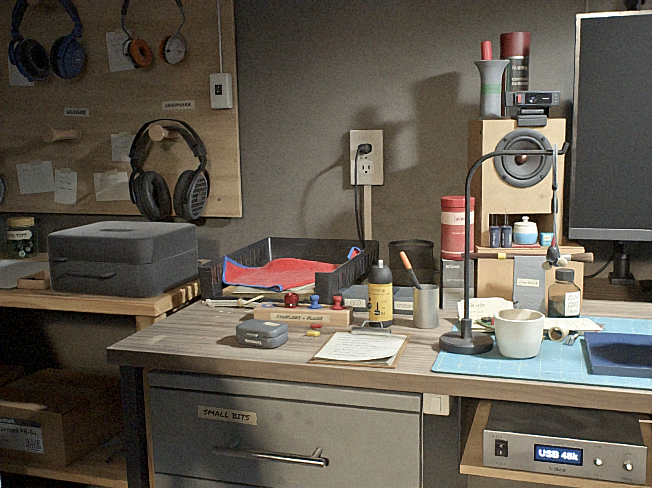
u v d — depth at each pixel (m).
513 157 1.252
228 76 1.617
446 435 1.266
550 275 1.248
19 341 1.965
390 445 1.037
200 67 1.653
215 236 1.745
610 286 1.414
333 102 1.609
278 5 1.611
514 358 0.999
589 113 1.209
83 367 1.917
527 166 1.252
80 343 1.908
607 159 1.209
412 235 1.603
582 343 1.060
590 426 0.963
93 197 1.789
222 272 1.448
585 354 1.011
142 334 1.159
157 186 1.697
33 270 1.639
